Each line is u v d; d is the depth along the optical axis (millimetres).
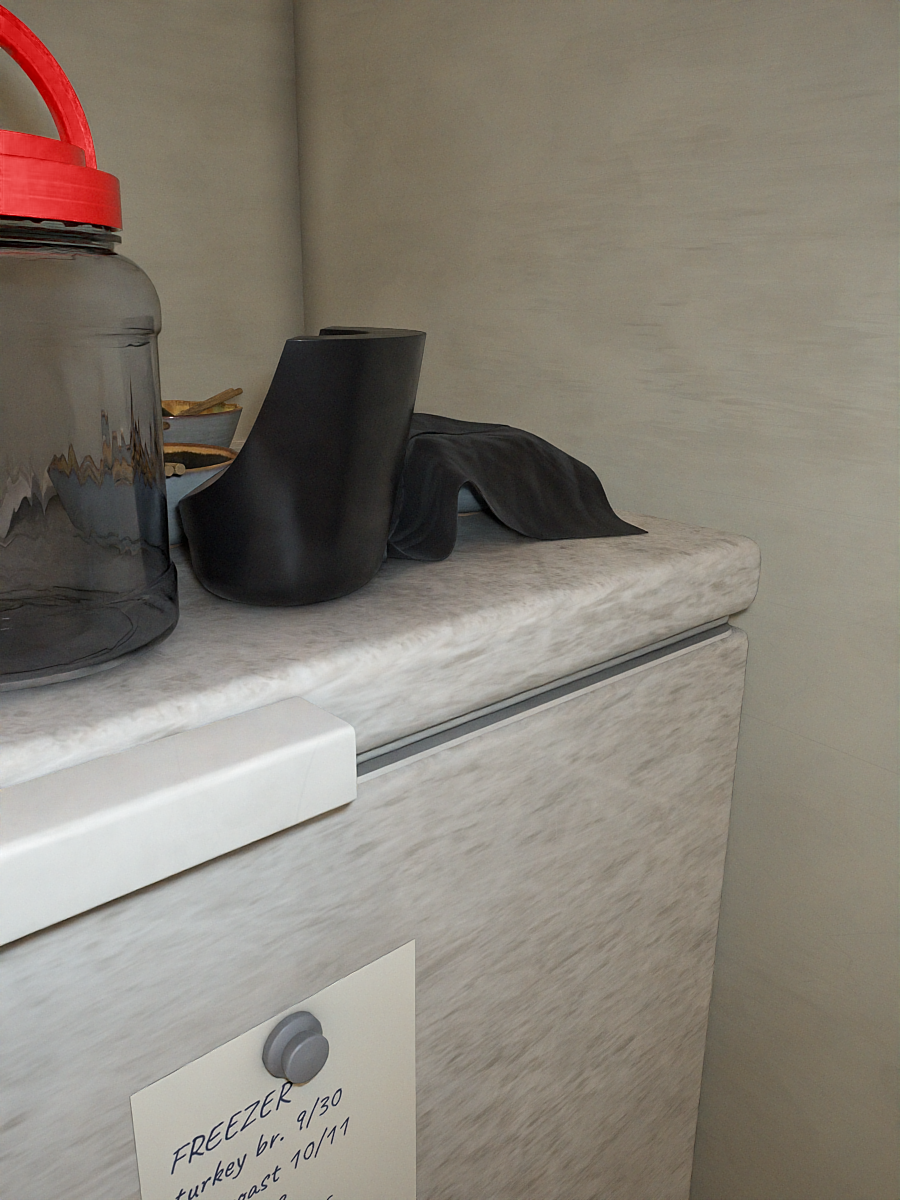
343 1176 464
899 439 614
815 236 627
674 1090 686
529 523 575
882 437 621
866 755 673
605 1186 649
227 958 386
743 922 780
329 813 406
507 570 513
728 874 781
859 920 702
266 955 399
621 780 548
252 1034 403
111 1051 359
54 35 829
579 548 557
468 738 460
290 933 405
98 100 865
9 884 274
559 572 510
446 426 657
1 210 317
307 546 426
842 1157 754
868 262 606
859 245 608
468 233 852
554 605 472
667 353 727
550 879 524
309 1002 422
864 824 684
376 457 428
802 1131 778
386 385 416
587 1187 632
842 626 667
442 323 898
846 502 647
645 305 732
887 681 651
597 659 503
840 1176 759
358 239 963
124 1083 366
